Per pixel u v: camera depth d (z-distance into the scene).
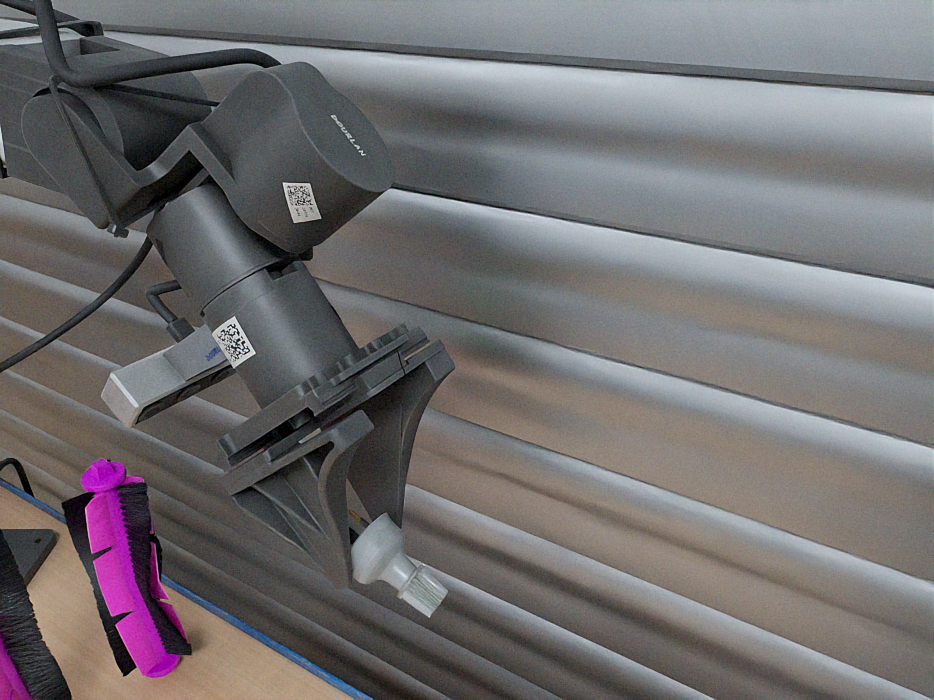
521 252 0.386
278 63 0.316
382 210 0.425
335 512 0.327
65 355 0.722
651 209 0.338
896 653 0.370
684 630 0.440
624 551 0.439
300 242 0.310
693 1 0.292
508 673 0.561
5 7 0.532
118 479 0.410
